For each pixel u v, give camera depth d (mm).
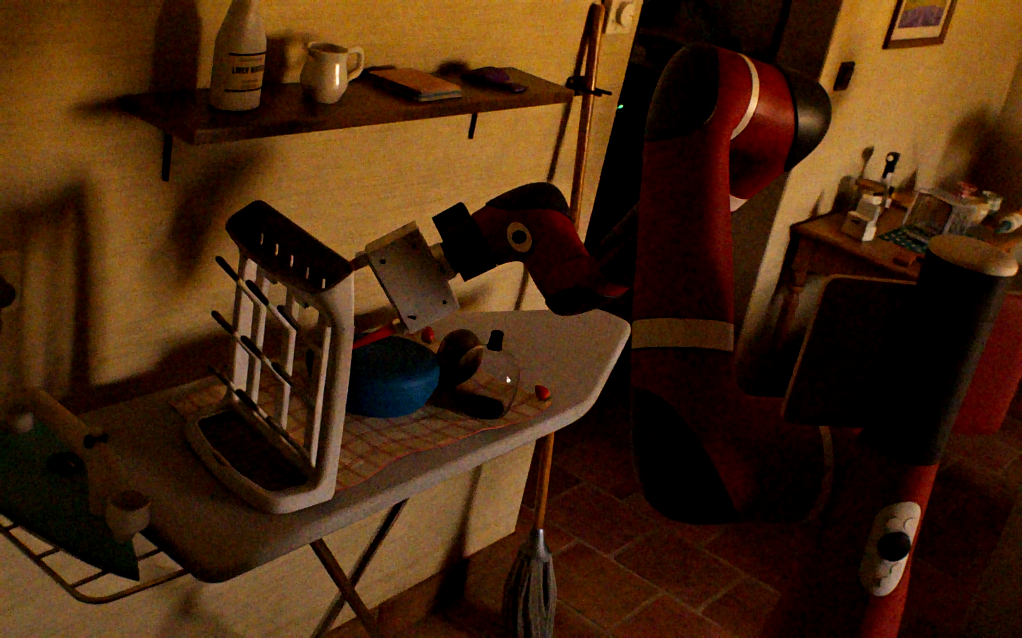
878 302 1171
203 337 1893
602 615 2929
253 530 1494
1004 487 3977
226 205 1819
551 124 2398
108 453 1386
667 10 5436
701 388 1235
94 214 1641
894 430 1195
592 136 2533
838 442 1265
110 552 1391
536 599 2682
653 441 1241
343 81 1742
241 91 1615
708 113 1275
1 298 1529
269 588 2295
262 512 1532
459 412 1868
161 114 1555
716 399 1238
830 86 3383
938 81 4058
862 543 1237
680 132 1279
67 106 1542
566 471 3515
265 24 1737
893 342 1196
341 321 1456
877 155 3895
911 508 1220
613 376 4156
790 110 1356
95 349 1736
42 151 1540
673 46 5103
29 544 1788
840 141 3604
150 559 2005
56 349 1683
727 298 1266
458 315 2201
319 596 2438
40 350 1662
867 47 3474
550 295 1668
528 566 2678
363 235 2092
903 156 4093
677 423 1230
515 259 1707
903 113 3923
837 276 1157
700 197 1262
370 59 1931
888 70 3671
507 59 2205
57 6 1476
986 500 3869
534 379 2026
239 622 2265
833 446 1262
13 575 1789
